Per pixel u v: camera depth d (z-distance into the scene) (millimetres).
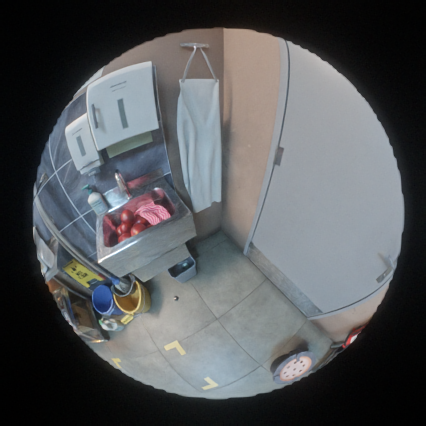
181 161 717
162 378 458
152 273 631
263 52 291
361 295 372
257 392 309
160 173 720
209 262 1312
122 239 491
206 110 586
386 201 224
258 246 1094
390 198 200
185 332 845
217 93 540
